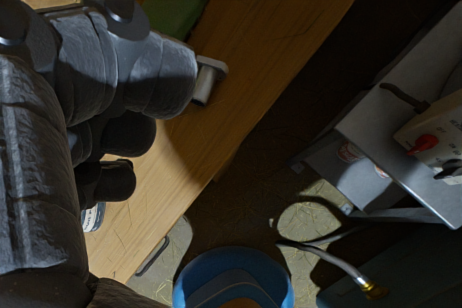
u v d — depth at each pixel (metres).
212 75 0.269
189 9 0.241
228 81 0.285
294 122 0.858
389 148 0.520
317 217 0.938
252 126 0.295
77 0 0.310
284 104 0.849
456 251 0.582
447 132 0.411
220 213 1.062
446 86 0.454
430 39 0.447
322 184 0.894
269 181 0.951
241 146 0.940
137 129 0.068
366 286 0.674
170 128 0.326
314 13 0.241
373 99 0.502
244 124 0.295
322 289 1.027
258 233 1.036
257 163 0.943
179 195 0.355
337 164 0.770
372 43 0.725
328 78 0.786
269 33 0.258
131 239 0.411
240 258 0.949
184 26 0.254
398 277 0.665
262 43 0.263
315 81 0.800
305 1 0.240
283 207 0.966
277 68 0.266
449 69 0.452
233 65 0.278
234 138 0.304
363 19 0.715
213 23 0.271
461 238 0.596
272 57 0.264
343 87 0.782
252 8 0.255
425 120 0.427
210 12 0.268
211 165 0.325
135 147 0.072
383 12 0.696
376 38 0.719
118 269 0.444
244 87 0.282
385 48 0.720
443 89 0.460
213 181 1.024
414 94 0.479
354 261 0.948
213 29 0.273
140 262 0.421
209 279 1.022
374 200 0.770
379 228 0.882
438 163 0.472
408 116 0.493
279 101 0.851
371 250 0.915
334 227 0.930
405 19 0.687
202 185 0.338
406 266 0.669
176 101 0.054
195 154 0.327
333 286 0.864
